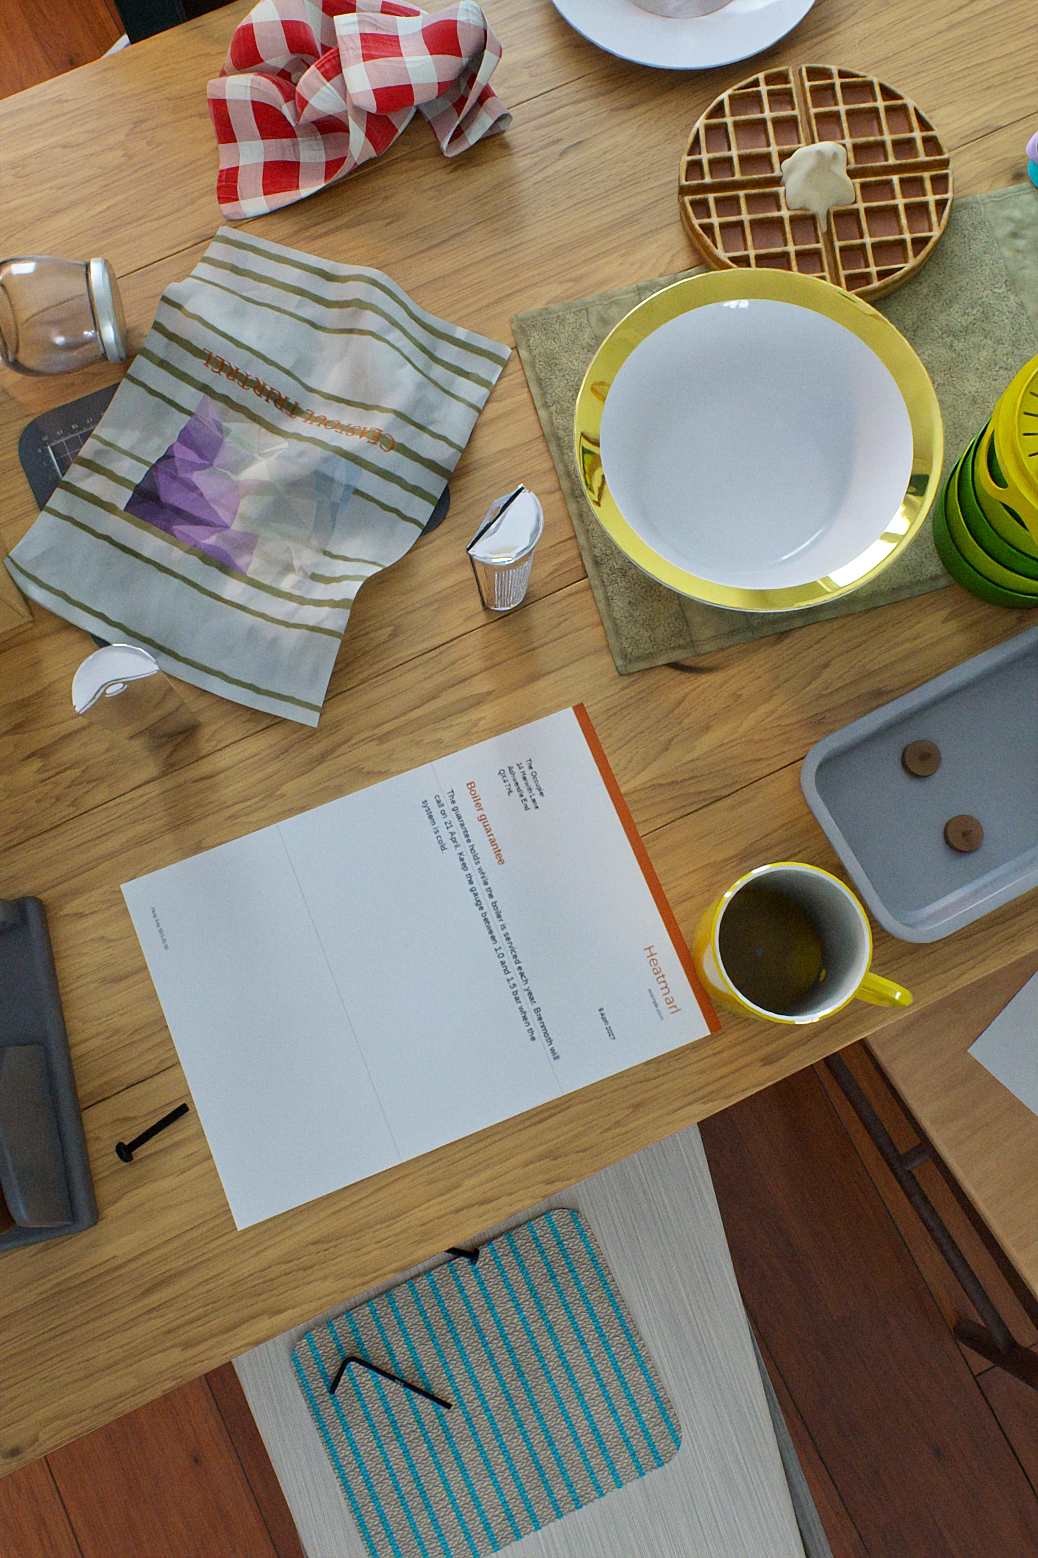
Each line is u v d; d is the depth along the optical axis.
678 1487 0.944
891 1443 1.361
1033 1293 0.958
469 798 0.743
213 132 0.833
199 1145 0.706
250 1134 0.706
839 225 0.796
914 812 0.736
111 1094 0.712
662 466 0.770
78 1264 0.694
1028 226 0.809
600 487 0.705
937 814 0.736
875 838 0.733
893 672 0.756
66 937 0.730
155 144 0.832
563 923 0.728
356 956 0.725
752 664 0.758
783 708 0.752
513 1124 0.707
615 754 0.748
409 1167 0.703
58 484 0.782
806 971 0.715
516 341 0.796
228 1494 1.357
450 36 0.784
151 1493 1.358
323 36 0.827
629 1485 0.944
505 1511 0.938
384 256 0.814
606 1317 0.964
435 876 0.734
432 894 0.732
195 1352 0.685
